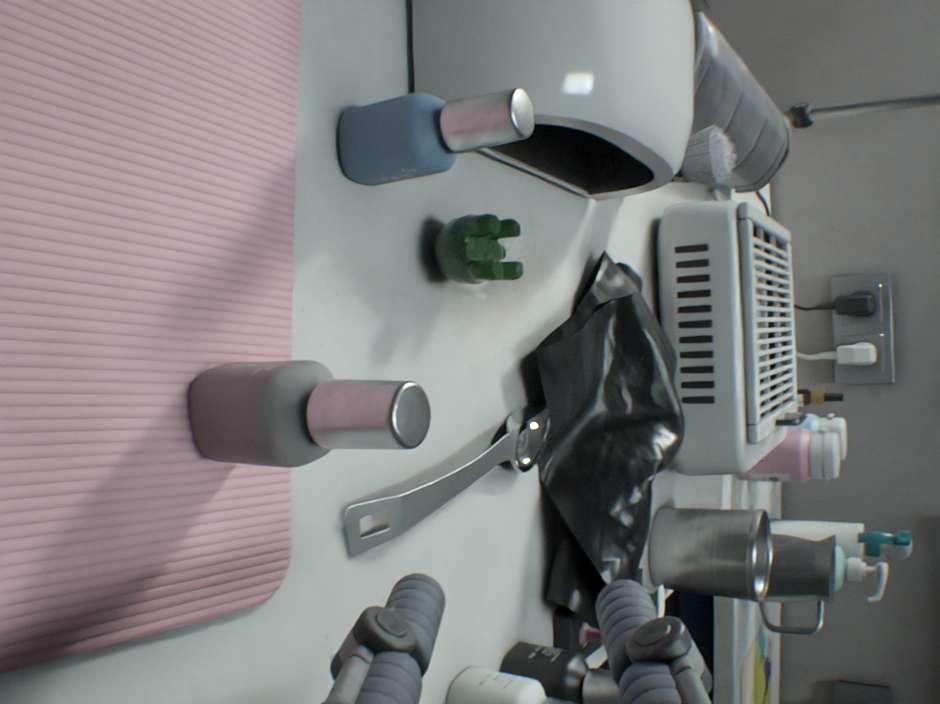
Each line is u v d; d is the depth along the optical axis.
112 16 0.214
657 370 0.472
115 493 0.212
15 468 0.188
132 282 0.220
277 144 0.271
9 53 0.187
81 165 0.206
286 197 0.275
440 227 0.365
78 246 0.205
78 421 0.204
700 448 0.609
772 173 0.868
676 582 0.597
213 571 0.241
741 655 0.907
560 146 0.463
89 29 0.207
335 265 0.301
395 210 0.336
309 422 0.214
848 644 1.107
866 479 1.089
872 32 1.055
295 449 0.219
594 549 0.429
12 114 0.188
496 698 0.344
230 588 0.247
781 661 1.162
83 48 0.206
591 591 0.442
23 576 0.188
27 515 0.190
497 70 0.327
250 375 0.224
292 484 0.278
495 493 0.402
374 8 0.326
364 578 0.310
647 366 0.471
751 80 0.675
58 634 0.195
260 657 0.260
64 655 0.196
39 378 0.194
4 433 0.185
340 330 0.303
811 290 1.124
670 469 0.659
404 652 0.173
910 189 1.041
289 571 0.275
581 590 0.436
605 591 0.209
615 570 0.428
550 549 0.455
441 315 0.364
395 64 0.338
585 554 0.447
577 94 0.333
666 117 0.386
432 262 0.359
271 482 0.265
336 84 0.304
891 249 1.059
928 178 1.027
